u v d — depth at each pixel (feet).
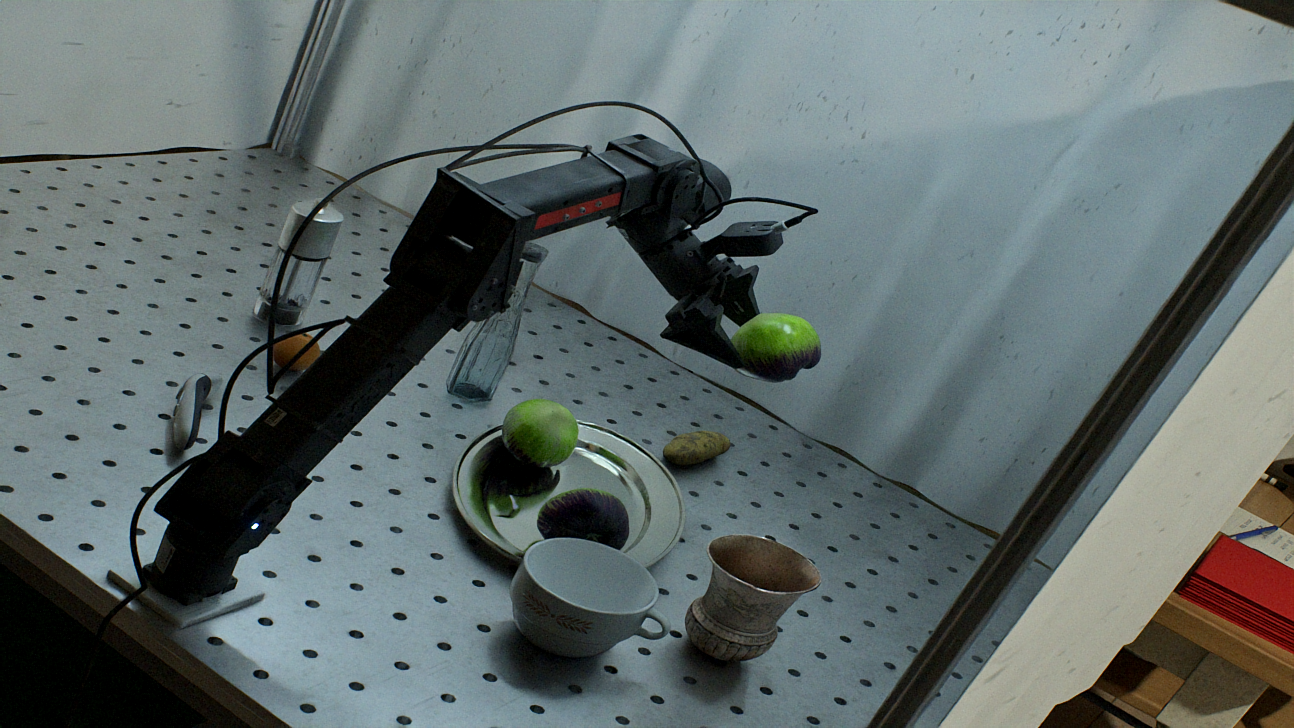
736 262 6.604
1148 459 2.757
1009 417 6.150
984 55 5.893
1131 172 5.716
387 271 6.790
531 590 4.460
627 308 6.950
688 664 4.766
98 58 6.598
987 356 6.153
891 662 5.154
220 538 4.178
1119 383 2.680
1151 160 5.674
